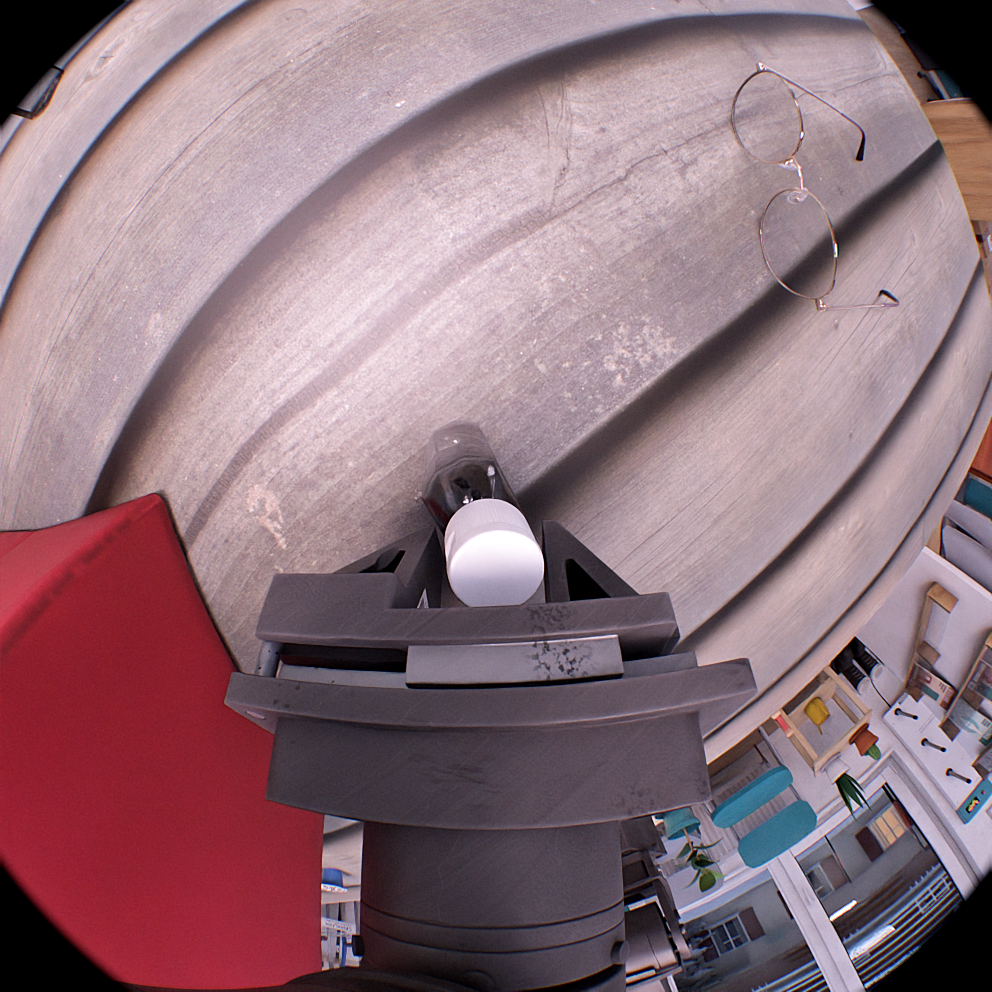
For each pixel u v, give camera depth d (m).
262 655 0.078
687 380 0.180
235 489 0.167
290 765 0.060
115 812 0.066
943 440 0.237
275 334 0.147
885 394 0.204
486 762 0.062
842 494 0.226
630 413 0.182
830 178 0.142
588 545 0.204
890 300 0.177
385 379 0.162
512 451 0.181
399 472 0.177
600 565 0.116
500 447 0.180
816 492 0.220
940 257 0.166
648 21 0.100
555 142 0.132
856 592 0.275
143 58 0.059
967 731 0.602
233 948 0.072
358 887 0.371
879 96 0.103
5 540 0.124
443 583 0.200
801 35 0.089
